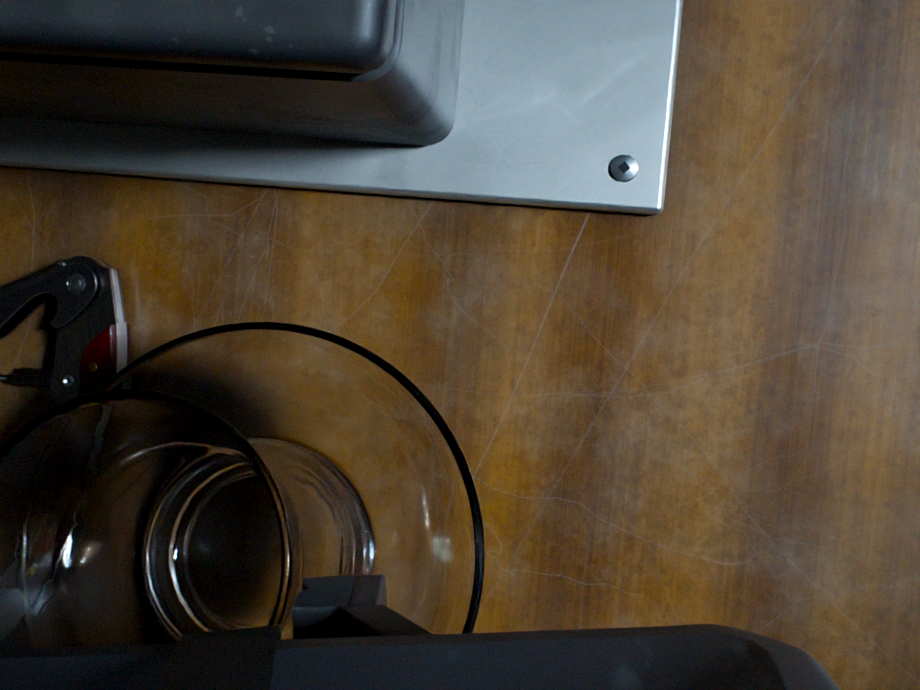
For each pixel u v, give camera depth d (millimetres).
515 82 294
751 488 297
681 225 296
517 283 302
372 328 308
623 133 291
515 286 302
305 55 190
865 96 288
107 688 128
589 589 304
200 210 313
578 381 301
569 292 301
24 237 321
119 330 309
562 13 291
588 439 302
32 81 239
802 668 120
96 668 133
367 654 134
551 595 305
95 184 317
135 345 318
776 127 291
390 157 299
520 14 293
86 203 318
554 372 302
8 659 137
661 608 301
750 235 294
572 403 302
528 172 295
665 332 298
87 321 309
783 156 291
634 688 122
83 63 212
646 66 289
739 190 293
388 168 299
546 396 303
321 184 302
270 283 311
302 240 310
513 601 306
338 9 186
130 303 317
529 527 305
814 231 291
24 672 133
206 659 129
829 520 294
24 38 196
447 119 280
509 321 303
